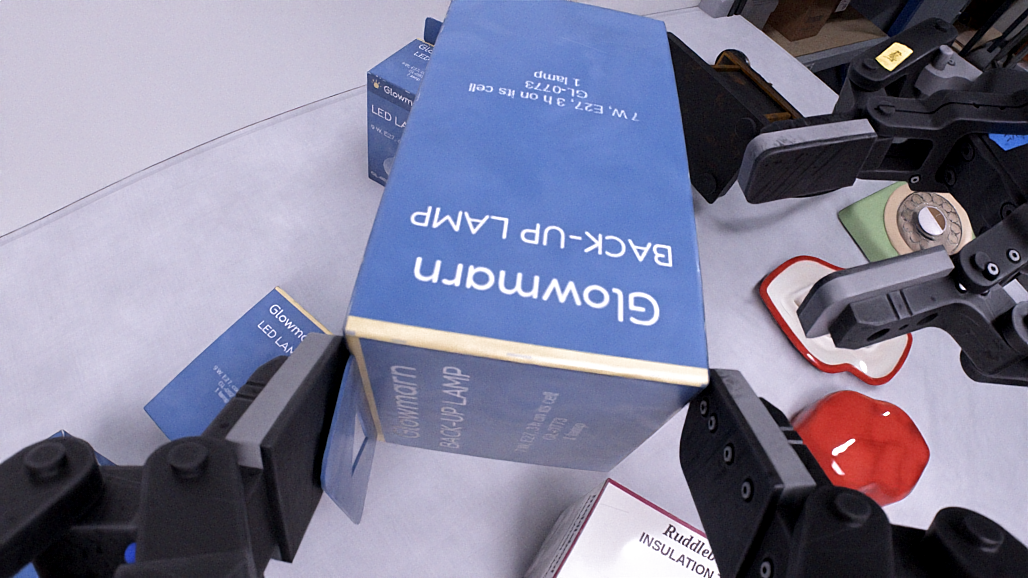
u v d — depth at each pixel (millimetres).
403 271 98
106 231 411
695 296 104
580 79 134
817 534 56
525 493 370
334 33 485
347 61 522
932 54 144
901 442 387
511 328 95
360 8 481
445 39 136
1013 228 108
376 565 325
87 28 321
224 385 305
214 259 420
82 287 379
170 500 52
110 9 323
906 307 110
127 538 52
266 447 65
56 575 51
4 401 317
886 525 57
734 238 540
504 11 147
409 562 330
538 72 133
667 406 103
